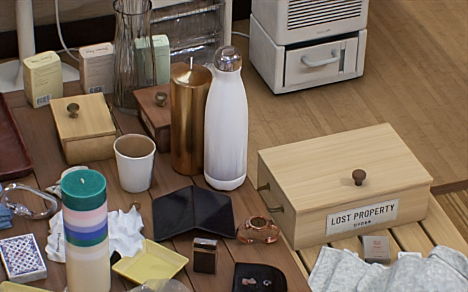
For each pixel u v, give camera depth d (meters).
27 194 2.232
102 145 2.290
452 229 2.648
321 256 2.570
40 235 2.152
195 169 2.271
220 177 2.224
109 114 2.314
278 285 2.057
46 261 2.104
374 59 3.896
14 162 2.291
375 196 2.581
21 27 3.553
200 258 2.073
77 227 1.951
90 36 3.905
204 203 2.187
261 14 3.681
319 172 2.612
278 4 3.555
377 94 3.757
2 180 2.250
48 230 2.162
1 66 3.772
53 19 3.841
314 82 3.750
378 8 4.118
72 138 2.264
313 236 2.582
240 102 2.151
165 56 2.454
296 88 3.737
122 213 2.190
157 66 2.462
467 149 3.567
